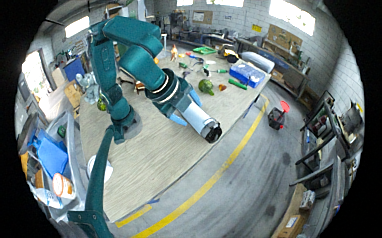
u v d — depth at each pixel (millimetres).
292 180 917
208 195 931
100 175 112
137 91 627
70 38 2238
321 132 1190
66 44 2232
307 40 1283
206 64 924
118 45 2022
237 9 2361
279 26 1778
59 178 170
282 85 2385
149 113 550
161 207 818
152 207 805
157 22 5506
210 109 591
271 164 1128
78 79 374
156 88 178
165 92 178
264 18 1965
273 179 987
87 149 373
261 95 2126
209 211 813
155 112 556
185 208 832
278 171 1049
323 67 1233
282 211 657
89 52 168
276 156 1199
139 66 128
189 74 832
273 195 844
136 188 314
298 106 2070
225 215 772
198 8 3281
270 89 2379
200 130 429
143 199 291
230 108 606
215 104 619
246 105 635
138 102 600
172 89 184
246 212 767
